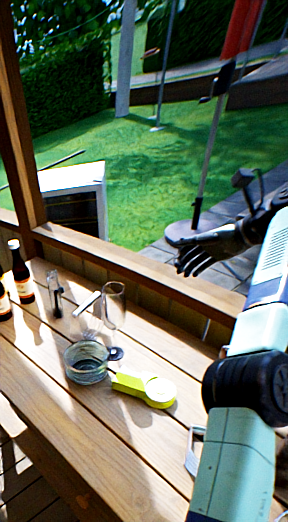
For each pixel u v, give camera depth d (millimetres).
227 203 2725
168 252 2464
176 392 716
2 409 1412
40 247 1270
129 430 694
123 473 638
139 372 780
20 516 1494
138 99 6190
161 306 901
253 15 1506
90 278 1125
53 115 6264
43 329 975
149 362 790
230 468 344
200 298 731
